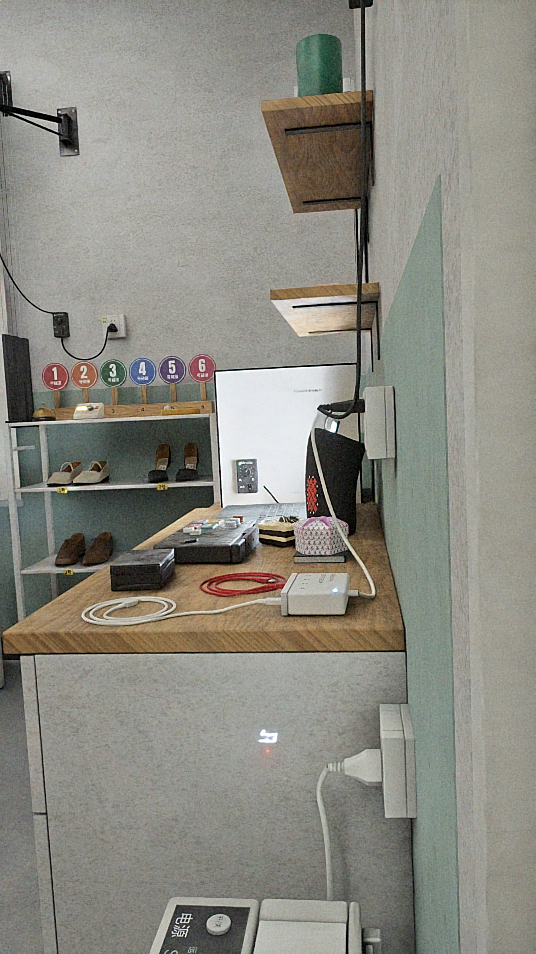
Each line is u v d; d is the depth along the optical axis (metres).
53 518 2.947
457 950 0.419
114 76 2.751
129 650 0.844
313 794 0.835
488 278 0.291
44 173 2.817
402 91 0.598
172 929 0.698
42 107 2.794
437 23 0.367
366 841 0.833
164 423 2.856
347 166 1.438
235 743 0.840
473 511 0.310
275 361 2.784
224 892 0.859
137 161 2.772
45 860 0.884
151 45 2.725
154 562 1.038
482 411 0.296
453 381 0.357
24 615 2.642
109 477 2.903
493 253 0.290
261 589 1.000
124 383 2.860
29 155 2.817
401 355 0.713
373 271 1.494
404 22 0.556
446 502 0.393
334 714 0.823
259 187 2.729
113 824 0.868
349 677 0.817
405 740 0.727
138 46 2.730
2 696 2.628
